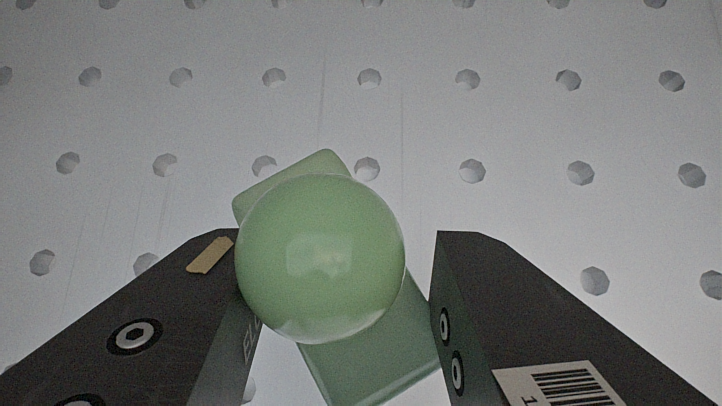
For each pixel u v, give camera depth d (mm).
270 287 66
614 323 170
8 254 191
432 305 102
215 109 208
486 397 62
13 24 230
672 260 177
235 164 199
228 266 83
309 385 169
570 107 200
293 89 210
